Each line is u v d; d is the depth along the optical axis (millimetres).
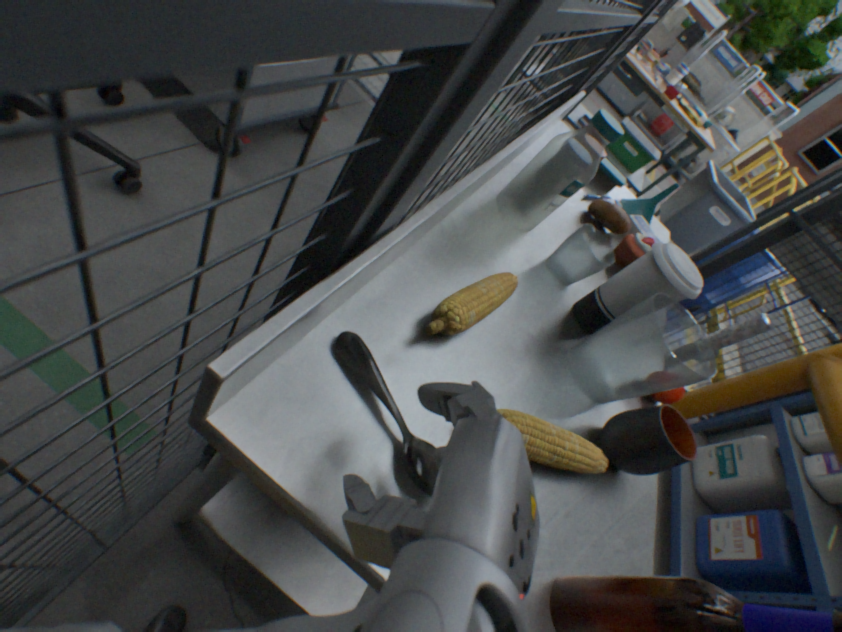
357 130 2152
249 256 1410
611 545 447
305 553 847
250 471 302
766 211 4219
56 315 1020
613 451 491
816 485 1554
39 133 81
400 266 486
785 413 1831
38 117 1126
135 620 834
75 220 111
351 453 339
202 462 1028
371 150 262
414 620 127
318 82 144
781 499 1752
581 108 4080
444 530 168
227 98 115
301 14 95
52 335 996
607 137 566
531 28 223
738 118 5894
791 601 1299
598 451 459
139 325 1112
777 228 1796
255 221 1498
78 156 1256
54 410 928
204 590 914
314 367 360
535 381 517
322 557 860
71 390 181
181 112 1564
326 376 362
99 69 69
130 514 761
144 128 1437
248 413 311
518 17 209
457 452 199
